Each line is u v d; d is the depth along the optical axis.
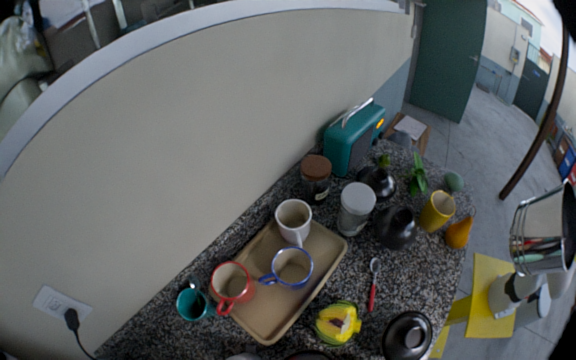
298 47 0.353
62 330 0.142
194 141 0.284
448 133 1.962
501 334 0.221
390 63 0.912
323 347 0.308
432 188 0.524
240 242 0.474
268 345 0.323
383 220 0.415
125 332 0.268
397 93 1.394
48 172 0.123
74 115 0.133
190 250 0.376
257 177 0.447
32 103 0.094
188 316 0.324
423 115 2.251
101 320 0.229
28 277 0.096
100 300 0.224
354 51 0.535
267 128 0.400
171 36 0.210
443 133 1.968
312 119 0.519
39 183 0.115
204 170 0.324
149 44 0.193
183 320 0.363
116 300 0.255
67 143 0.137
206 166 0.323
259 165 0.434
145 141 0.222
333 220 0.509
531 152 0.729
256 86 0.326
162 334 0.334
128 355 0.277
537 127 1.939
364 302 0.359
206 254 0.398
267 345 0.323
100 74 0.161
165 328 0.346
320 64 0.435
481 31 1.047
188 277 0.373
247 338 0.336
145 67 0.178
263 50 0.297
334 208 0.532
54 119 0.113
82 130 0.148
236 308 0.381
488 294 0.363
